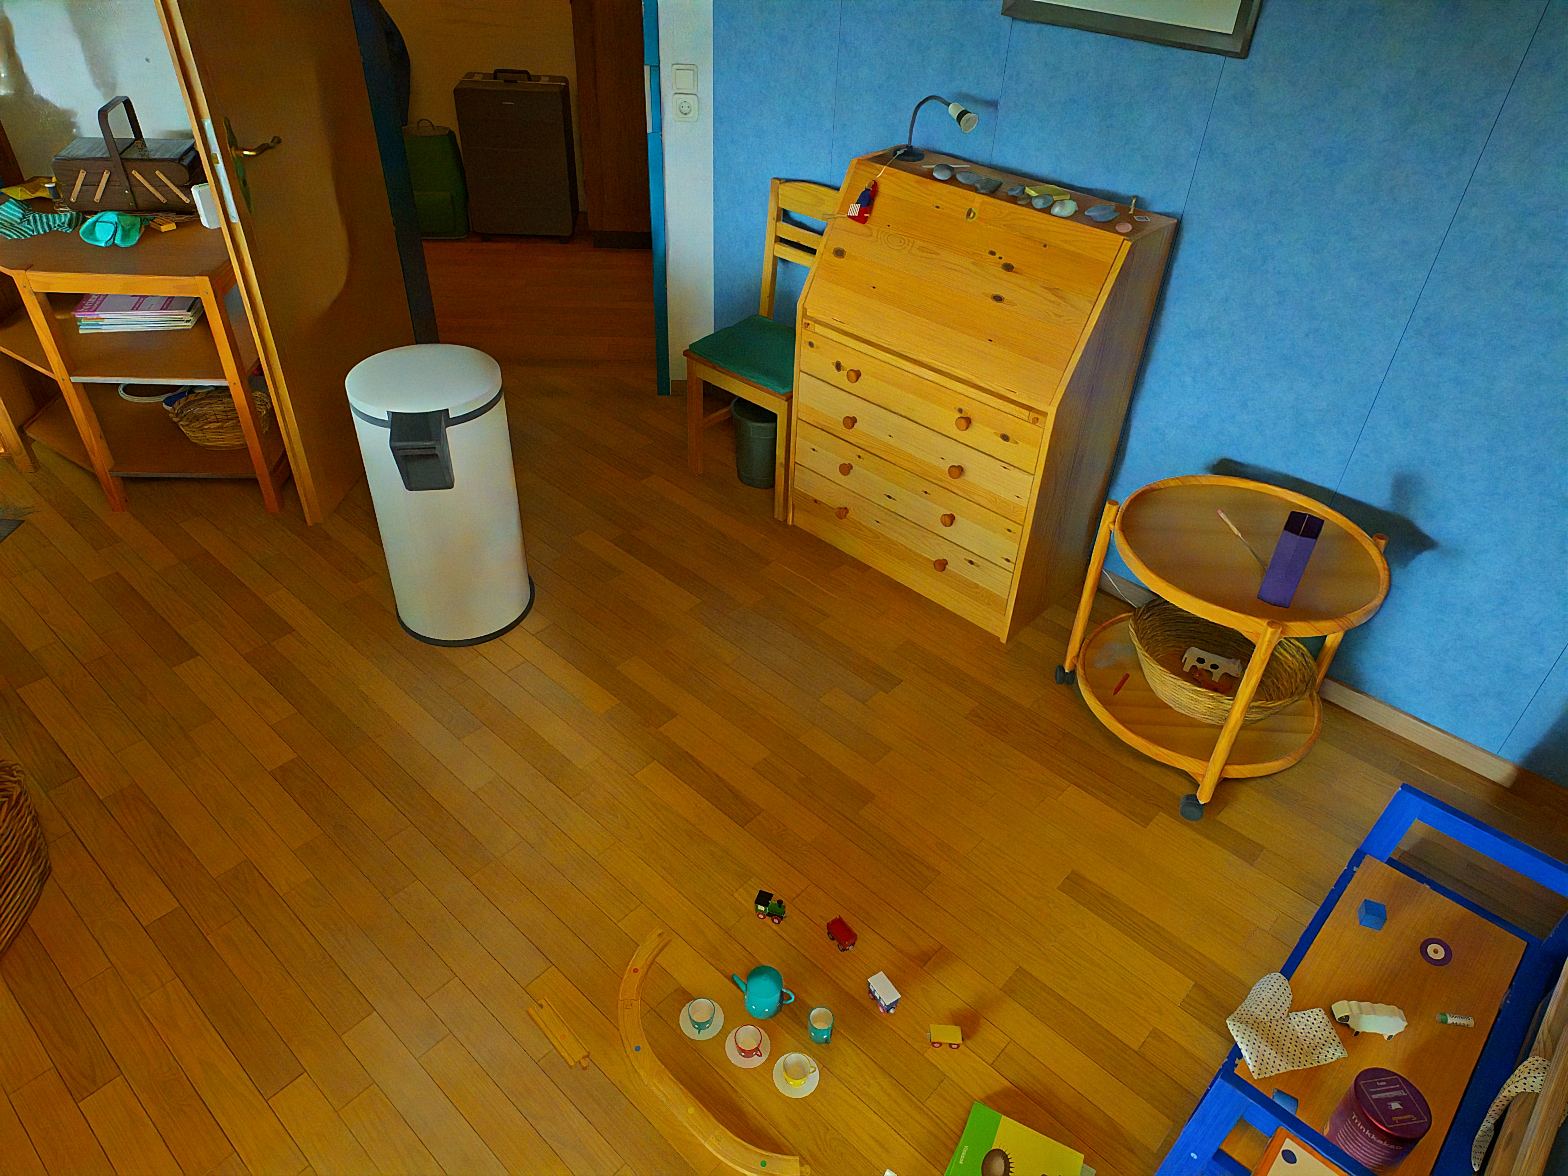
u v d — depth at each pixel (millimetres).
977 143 2781
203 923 2129
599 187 4840
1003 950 2142
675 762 2504
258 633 2811
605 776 2463
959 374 2631
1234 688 2577
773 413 3489
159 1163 1780
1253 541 2365
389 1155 1797
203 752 2480
